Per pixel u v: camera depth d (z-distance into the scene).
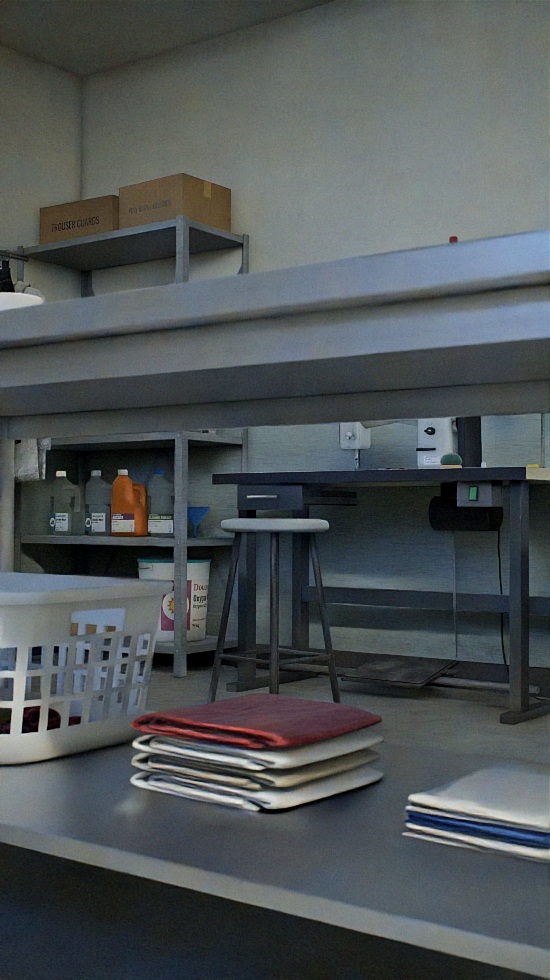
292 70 4.807
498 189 4.253
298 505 4.022
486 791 1.475
